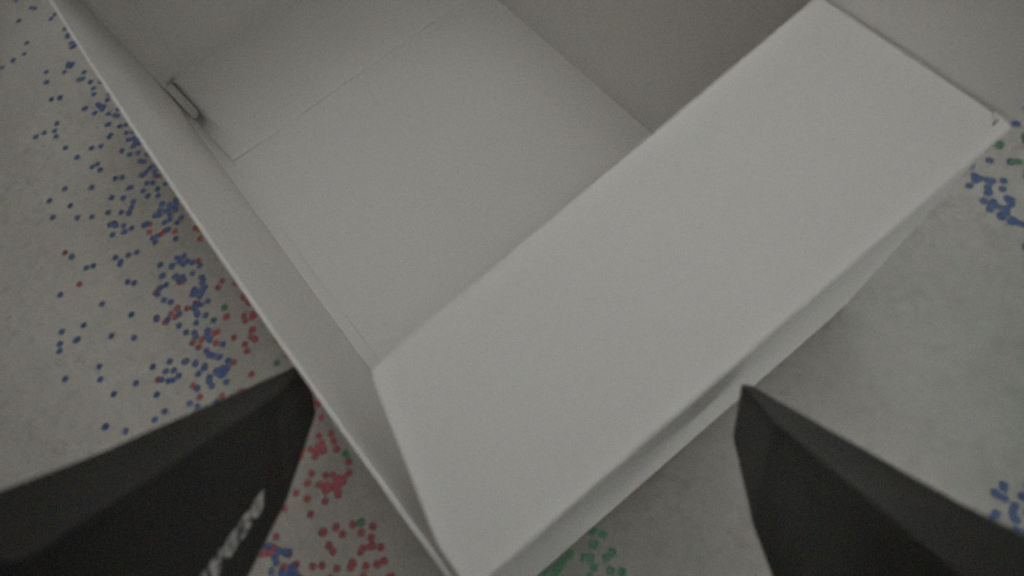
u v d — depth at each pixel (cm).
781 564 9.3
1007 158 18.3
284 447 10.3
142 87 17.7
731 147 10.7
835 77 11.0
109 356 19.6
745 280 9.8
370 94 21.9
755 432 10.2
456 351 10.0
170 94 23.3
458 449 9.4
